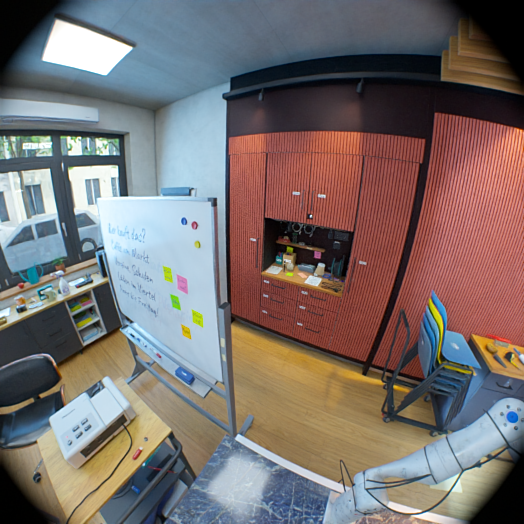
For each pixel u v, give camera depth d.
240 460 0.687
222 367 0.927
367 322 1.800
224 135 2.079
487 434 0.246
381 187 1.411
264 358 2.257
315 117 1.476
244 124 1.806
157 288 1.008
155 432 0.644
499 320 1.116
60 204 1.831
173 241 0.815
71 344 1.766
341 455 1.250
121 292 1.338
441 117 1.005
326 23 0.908
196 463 1.186
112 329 2.263
